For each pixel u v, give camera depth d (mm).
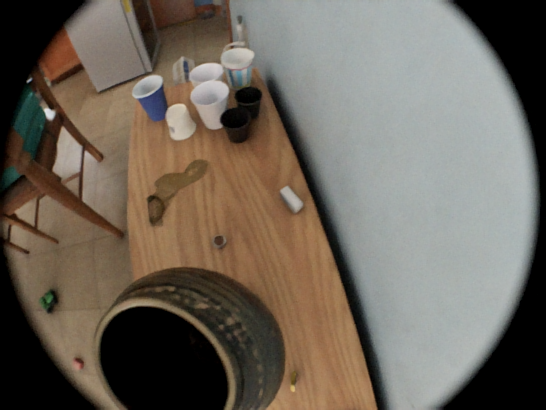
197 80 519
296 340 346
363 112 254
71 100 1287
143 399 160
